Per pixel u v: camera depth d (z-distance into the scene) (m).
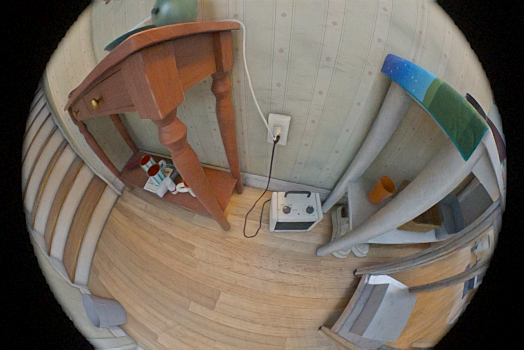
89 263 0.386
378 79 0.286
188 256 0.624
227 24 0.208
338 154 0.555
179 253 0.627
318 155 0.589
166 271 0.555
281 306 0.501
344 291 0.521
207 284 0.549
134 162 0.716
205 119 0.574
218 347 0.334
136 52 0.093
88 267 0.361
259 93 0.440
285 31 0.266
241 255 0.653
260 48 0.319
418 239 0.353
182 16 0.147
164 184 0.626
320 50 0.286
